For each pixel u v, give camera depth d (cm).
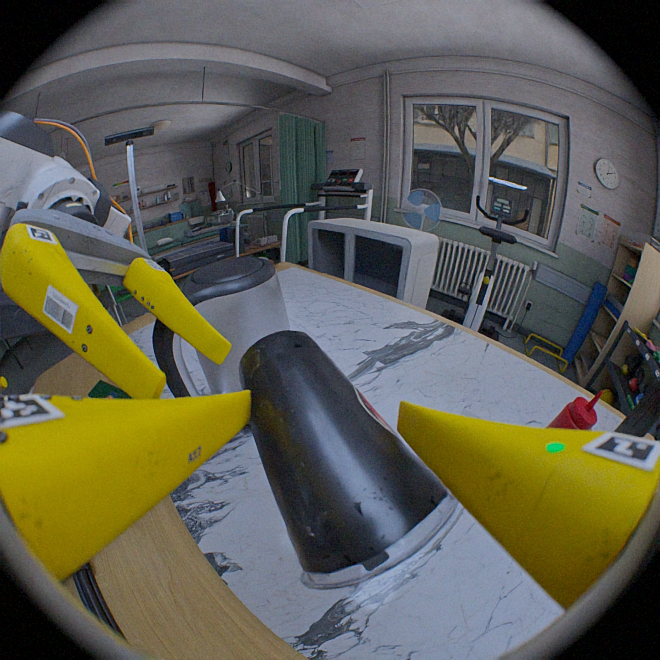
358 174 198.2
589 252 96.8
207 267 25.7
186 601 10.1
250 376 12.6
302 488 8.0
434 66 95.2
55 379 36.3
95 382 38.8
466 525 19.2
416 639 6.8
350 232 123.0
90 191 9.6
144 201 339.8
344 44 89.2
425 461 7.4
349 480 7.7
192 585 12.4
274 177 319.6
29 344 144.5
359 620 10.6
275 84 170.8
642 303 45.4
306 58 115.2
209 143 376.3
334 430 9.4
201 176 413.7
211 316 21.9
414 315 64.6
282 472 8.8
